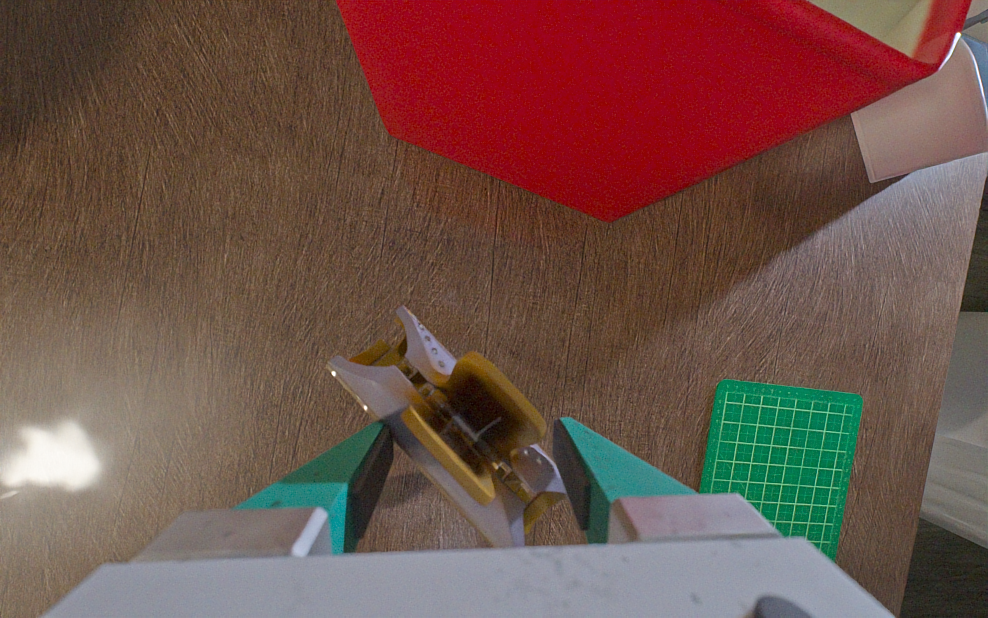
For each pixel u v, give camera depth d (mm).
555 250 412
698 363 445
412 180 387
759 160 439
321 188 376
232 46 357
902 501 498
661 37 159
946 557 1681
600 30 165
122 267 356
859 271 467
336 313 385
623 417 436
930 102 385
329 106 372
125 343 361
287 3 361
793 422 465
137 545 373
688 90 183
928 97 385
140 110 350
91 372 358
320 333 384
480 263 402
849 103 160
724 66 163
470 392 98
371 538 405
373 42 228
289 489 74
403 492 406
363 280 387
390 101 300
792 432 466
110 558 371
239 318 373
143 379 365
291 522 60
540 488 106
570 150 280
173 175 357
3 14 331
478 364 91
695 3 139
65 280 350
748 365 454
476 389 96
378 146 381
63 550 365
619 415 435
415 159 386
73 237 349
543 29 175
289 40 363
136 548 373
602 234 419
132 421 366
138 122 350
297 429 387
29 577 362
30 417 354
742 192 439
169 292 363
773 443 463
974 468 1101
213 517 61
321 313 383
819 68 149
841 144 452
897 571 505
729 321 447
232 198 365
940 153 393
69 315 353
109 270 355
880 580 502
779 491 469
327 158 375
